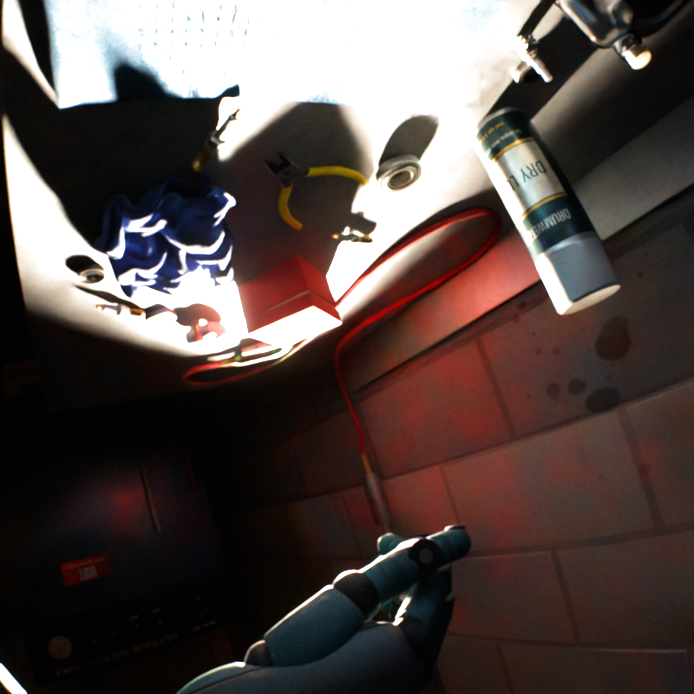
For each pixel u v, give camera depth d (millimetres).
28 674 1796
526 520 719
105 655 1398
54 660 1282
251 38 230
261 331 553
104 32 187
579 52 316
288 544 1516
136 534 1649
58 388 671
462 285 761
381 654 142
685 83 380
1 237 1357
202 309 595
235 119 287
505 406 742
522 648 732
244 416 1689
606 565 595
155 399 1933
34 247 342
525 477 717
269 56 248
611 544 589
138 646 1483
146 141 289
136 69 220
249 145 335
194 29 210
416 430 929
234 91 269
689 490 489
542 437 684
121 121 262
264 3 209
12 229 309
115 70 214
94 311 490
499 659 781
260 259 521
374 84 300
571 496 645
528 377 697
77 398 750
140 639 1500
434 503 904
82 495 1587
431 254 671
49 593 1362
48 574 1390
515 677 746
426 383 891
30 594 1319
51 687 1835
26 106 215
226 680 128
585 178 550
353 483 1141
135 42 202
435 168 449
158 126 281
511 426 735
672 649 495
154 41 207
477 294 737
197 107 278
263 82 269
